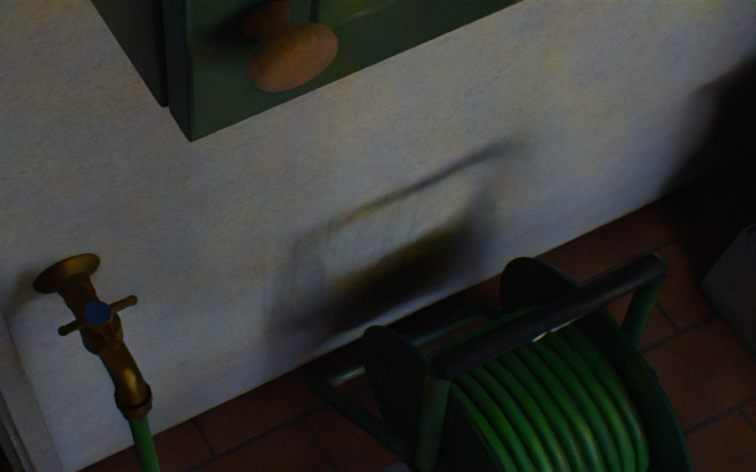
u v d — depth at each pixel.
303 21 0.560
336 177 1.395
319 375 1.873
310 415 1.865
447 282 1.877
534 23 1.299
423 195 1.552
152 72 0.597
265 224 1.415
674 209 1.996
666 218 1.990
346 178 1.409
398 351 1.561
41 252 1.234
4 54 0.949
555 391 1.522
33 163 1.094
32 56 0.967
